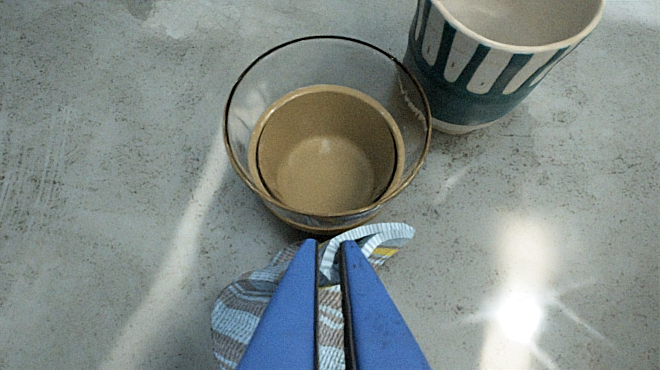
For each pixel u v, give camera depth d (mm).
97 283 222
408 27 295
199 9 296
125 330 214
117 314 217
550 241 238
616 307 225
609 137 265
